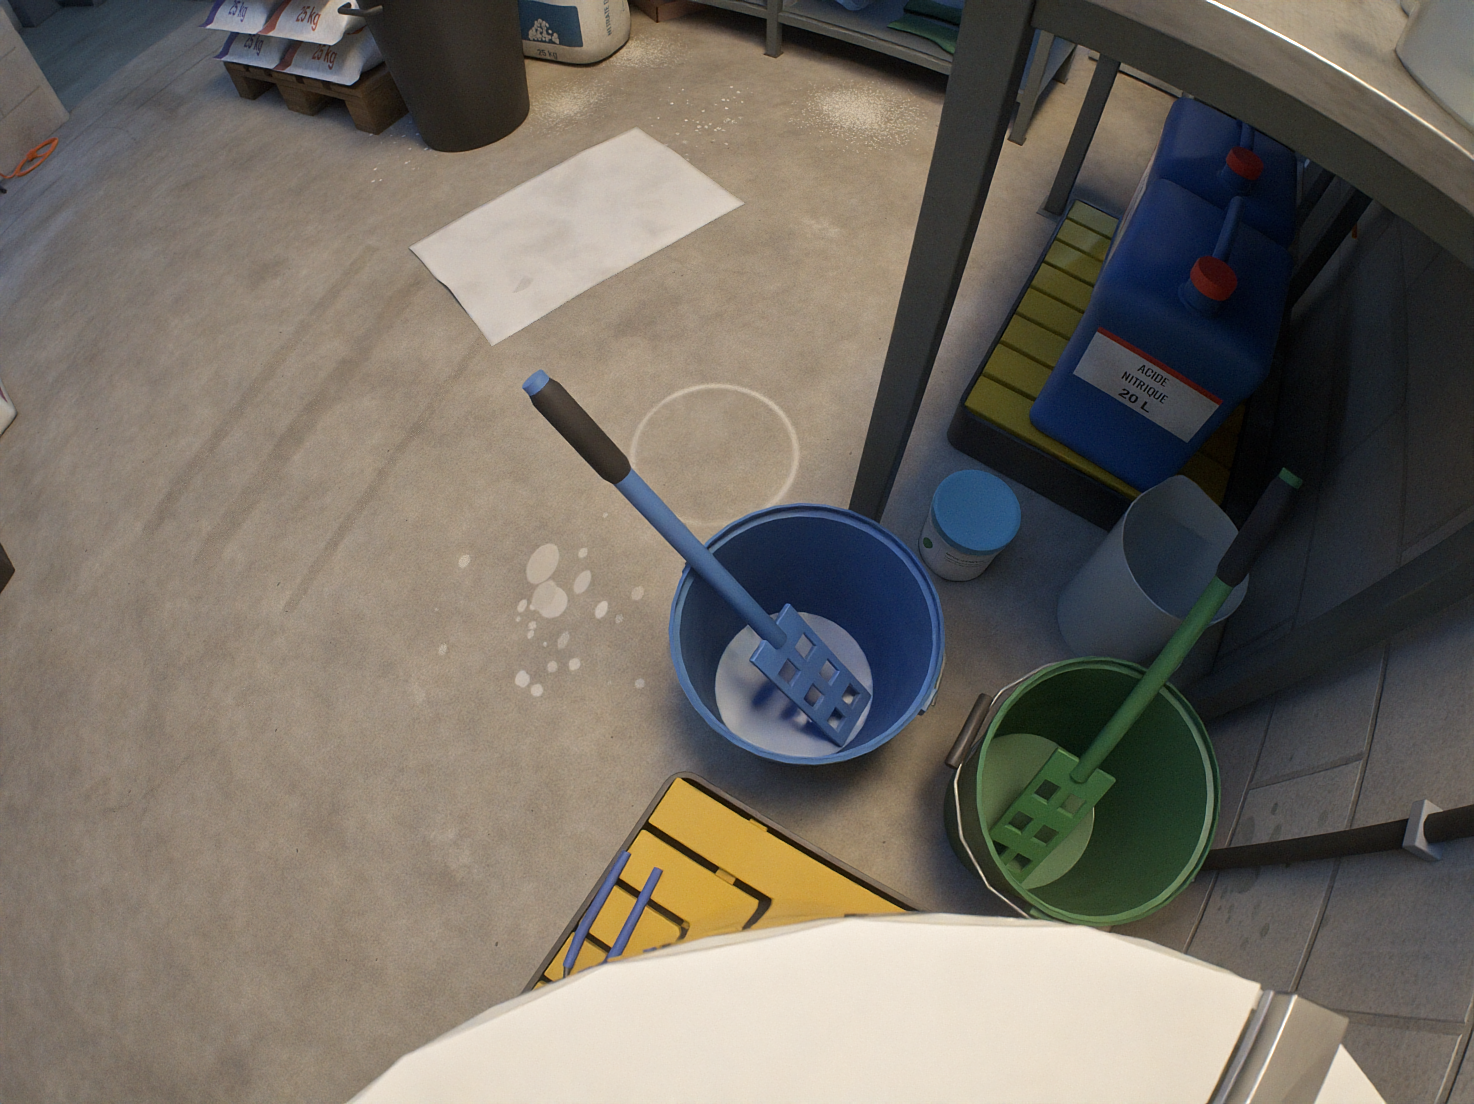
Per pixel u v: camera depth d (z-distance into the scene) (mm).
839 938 222
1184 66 324
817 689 925
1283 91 277
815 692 1004
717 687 1007
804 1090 199
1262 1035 194
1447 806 405
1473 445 557
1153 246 805
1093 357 895
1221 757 845
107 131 1788
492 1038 204
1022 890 650
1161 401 875
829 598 997
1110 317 826
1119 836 841
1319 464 948
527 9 1558
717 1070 202
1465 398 596
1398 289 850
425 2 1142
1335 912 472
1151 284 774
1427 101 248
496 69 1378
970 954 218
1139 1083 194
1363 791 526
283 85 1593
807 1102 198
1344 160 304
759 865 800
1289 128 313
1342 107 261
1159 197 850
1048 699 851
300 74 1470
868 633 986
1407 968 354
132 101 1868
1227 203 879
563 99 1619
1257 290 783
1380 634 552
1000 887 793
